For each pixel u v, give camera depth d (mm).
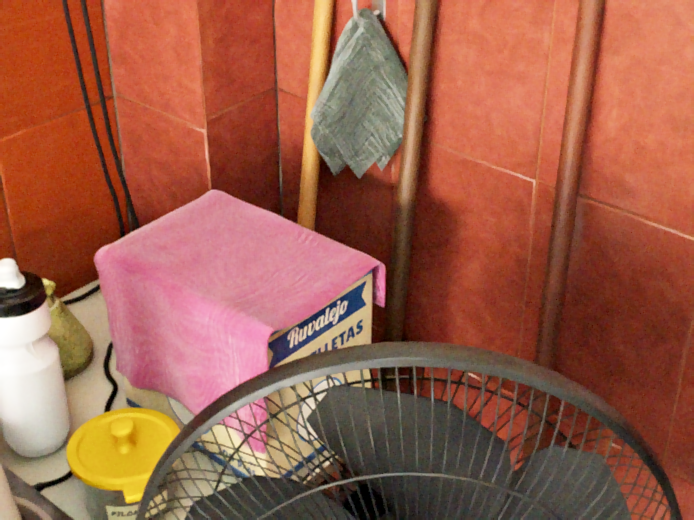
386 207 1385
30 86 1353
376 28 1240
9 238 1410
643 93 1075
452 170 1284
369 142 1302
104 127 1466
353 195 1418
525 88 1167
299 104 1417
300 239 1192
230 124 1389
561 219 1149
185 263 1151
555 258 1171
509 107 1191
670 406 1210
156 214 1509
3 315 1104
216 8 1300
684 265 1124
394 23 1253
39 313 1125
